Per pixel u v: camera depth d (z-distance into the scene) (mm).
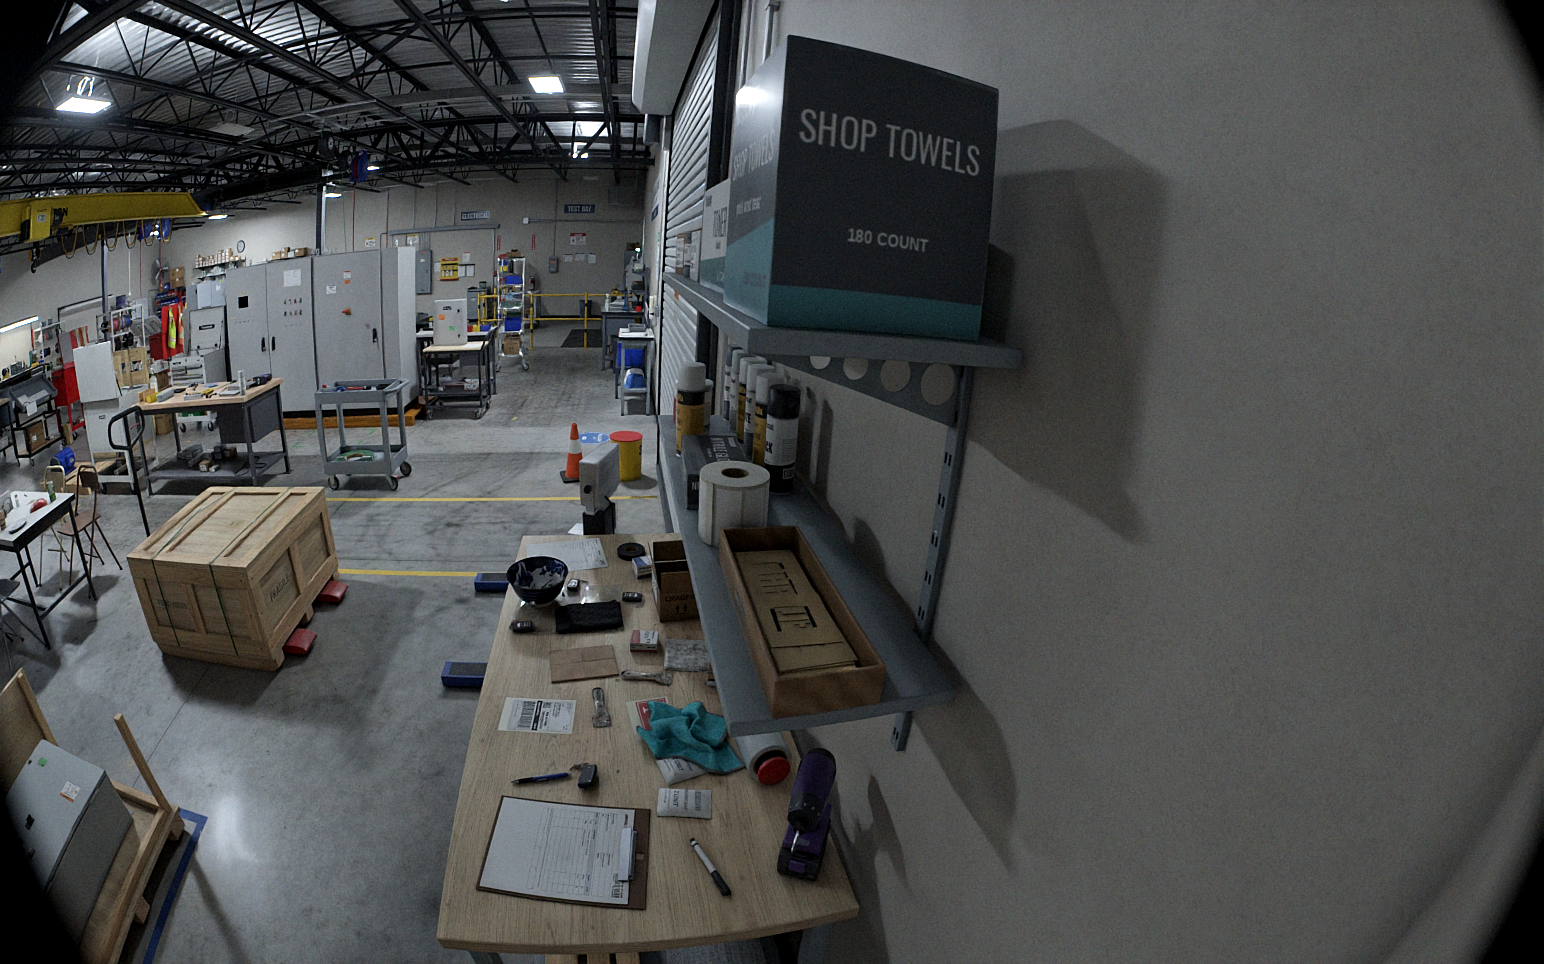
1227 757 313
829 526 1086
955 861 668
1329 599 248
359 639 2600
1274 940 222
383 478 4605
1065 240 501
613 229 15473
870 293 515
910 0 745
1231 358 331
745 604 735
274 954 956
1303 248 259
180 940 746
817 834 938
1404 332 192
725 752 1219
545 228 14935
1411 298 183
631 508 4616
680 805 1052
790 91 441
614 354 9210
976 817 633
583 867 887
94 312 7754
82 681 1355
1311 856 218
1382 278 202
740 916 843
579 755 1152
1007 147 573
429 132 7029
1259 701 294
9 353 4174
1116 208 431
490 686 1300
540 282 15352
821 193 476
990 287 630
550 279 15407
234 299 4858
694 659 1518
